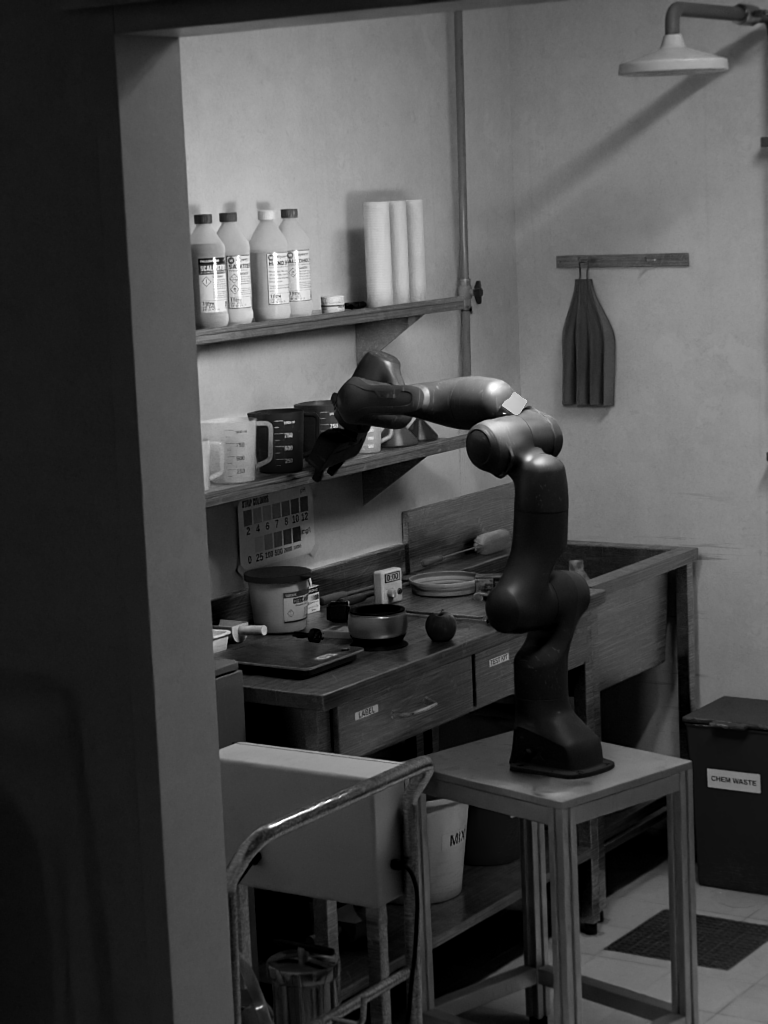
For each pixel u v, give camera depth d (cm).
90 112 279.7
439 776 452.3
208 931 299.1
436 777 453.0
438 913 502.3
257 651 472.8
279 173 522.7
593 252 602.3
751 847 573.4
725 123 575.6
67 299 286.3
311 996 348.5
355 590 545.1
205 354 502.4
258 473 503.2
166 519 287.8
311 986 347.7
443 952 542.7
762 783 568.2
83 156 281.4
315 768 351.0
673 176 585.9
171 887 292.0
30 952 307.4
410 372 573.6
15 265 290.5
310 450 508.5
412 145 569.7
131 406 282.3
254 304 499.2
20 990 309.6
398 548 568.1
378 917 352.3
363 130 551.0
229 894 310.3
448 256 586.5
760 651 591.9
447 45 581.6
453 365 591.0
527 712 450.9
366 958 475.3
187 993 295.9
